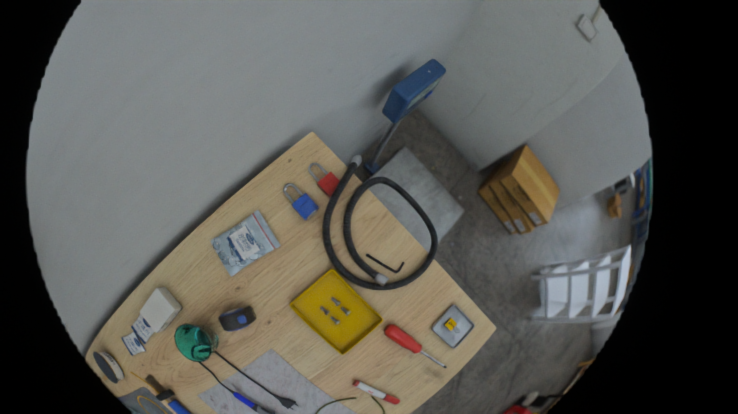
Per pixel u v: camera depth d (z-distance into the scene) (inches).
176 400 14.74
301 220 22.63
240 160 21.63
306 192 23.36
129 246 15.86
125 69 7.11
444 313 21.02
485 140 54.73
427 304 21.42
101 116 7.44
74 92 5.13
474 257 57.96
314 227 22.57
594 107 30.16
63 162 6.25
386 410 17.68
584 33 17.99
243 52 12.28
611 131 28.01
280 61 15.29
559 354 48.88
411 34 25.81
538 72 32.52
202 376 16.99
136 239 16.24
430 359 19.76
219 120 15.36
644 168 78.04
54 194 6.19
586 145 36.92
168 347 17.37
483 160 59.38
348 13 15.65
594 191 39.49
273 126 21.49
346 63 21.71
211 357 17.91
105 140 8.48
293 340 19.51
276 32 12.80
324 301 20.72
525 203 49.46
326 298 20.81
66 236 8.15
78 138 6.69
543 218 46.75
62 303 7.92
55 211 6.57
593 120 32.00
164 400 14.43
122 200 12.23
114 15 4.67
